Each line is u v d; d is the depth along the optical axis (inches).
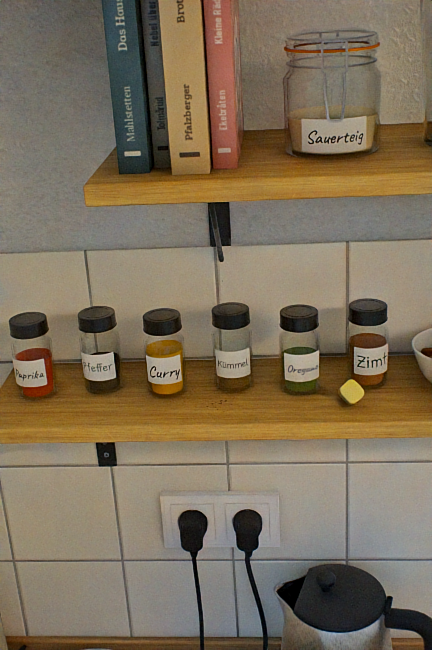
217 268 39.71
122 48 29.31
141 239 39.65
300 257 39.24
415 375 38.67
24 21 36.24
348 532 44.91
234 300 40.27
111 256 39.82
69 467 44.48
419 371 39.01
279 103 36.86
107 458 43.88
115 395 38.54
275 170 30.26
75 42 36.44
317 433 35.49
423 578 45.73
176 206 38.93
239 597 47.03
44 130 37.98
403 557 45.29
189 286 40.14
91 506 45.34
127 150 30.66
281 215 38.77
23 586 47.73
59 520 45.83
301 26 35.59
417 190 29.15
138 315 40.89
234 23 31.25
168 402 37.66
